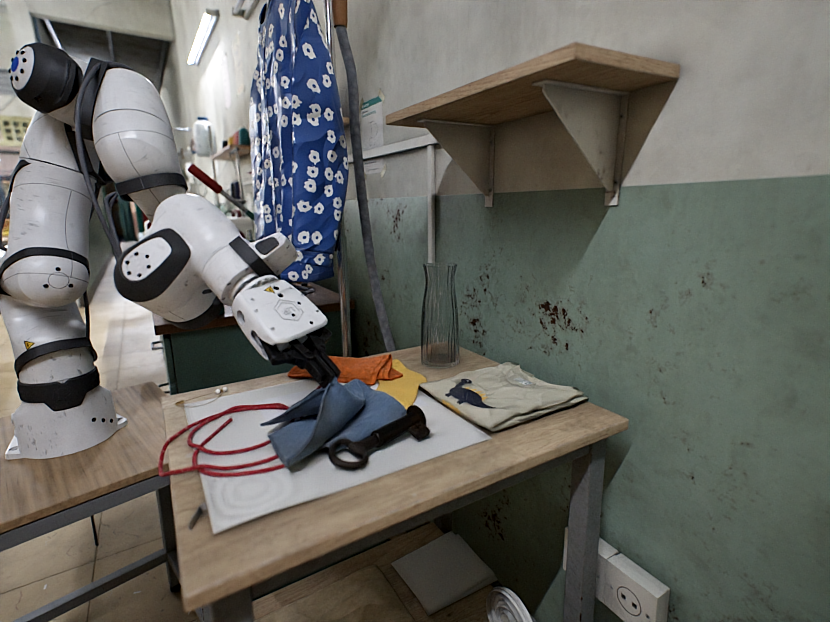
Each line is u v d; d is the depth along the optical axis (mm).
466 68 969
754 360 573
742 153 557
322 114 889
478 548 1165
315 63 868
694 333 631
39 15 4597
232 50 2832
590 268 761
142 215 12056
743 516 610
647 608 713
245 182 2968
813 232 510
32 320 849
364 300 1591
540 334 879
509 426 663
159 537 1541
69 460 845
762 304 558
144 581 1366
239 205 1460
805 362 531
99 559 1457
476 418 652
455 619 880
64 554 1484
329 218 927
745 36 542
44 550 1505
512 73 590
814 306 517
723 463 622
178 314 691
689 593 690
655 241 661
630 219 689
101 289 6234
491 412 666
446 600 911
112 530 1582
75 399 866
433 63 1067
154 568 1413
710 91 579
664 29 617
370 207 1454
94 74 714
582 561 729
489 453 592
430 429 656
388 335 1145
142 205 751
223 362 1397
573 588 754
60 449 859
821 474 533
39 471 814
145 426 967
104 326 4285
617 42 675
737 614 636
